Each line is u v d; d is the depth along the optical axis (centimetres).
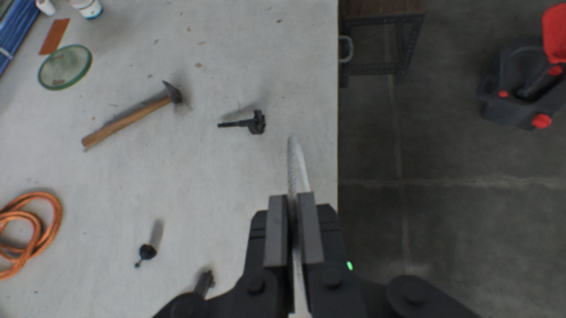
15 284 64.8
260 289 7.8
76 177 74.2
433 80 157.0
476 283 115.6
